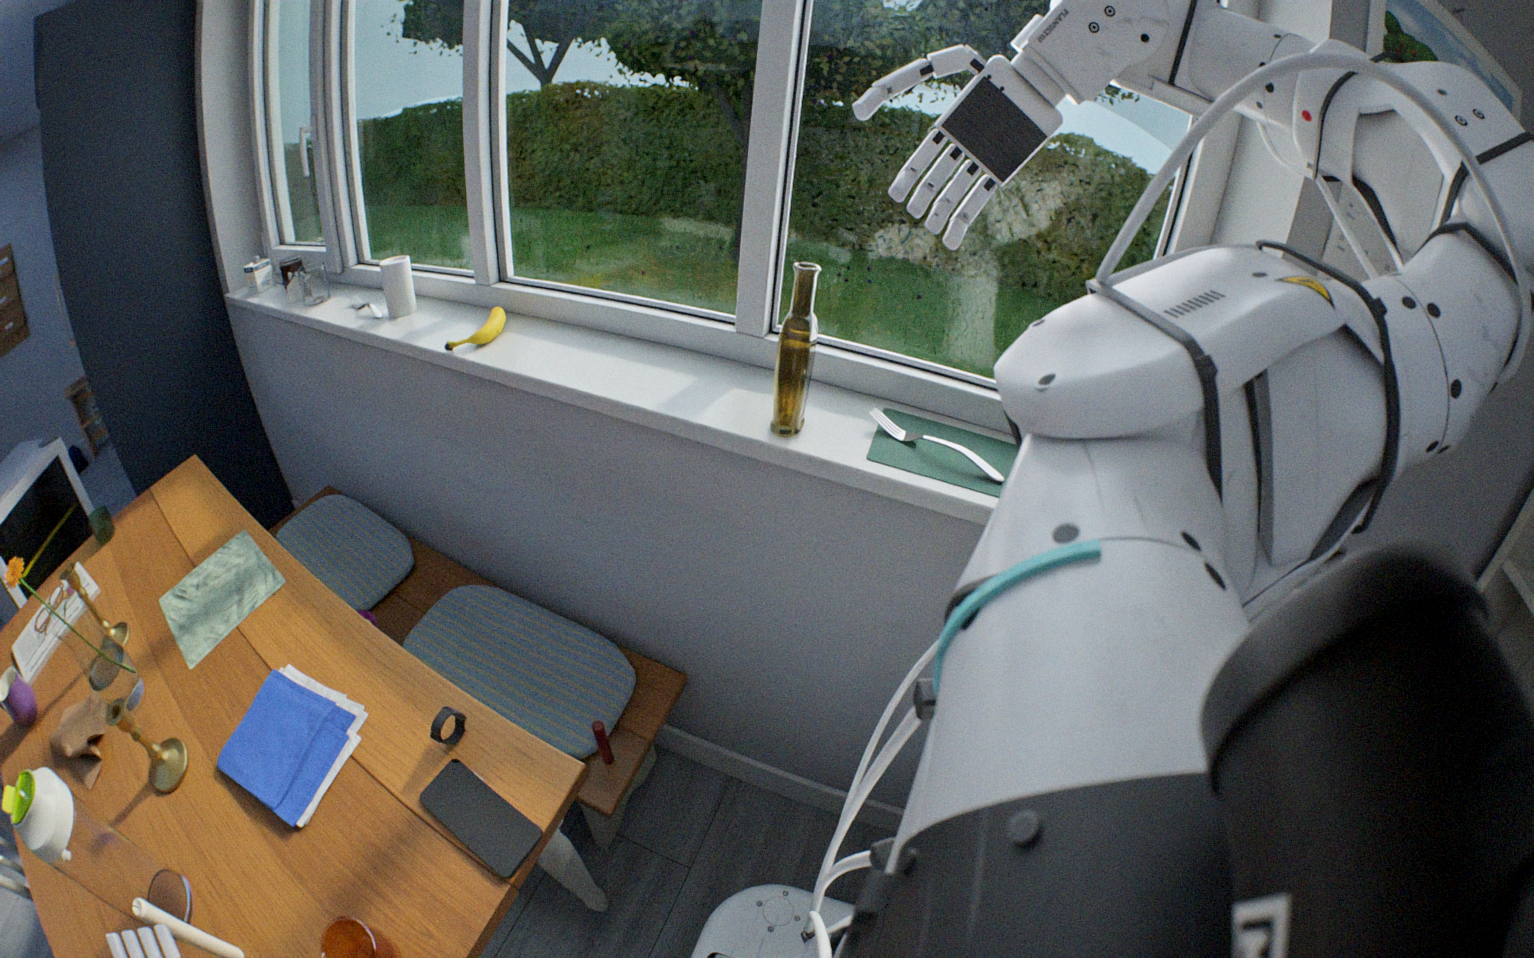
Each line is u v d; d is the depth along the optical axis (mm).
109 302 702
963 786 98
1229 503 152
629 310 888
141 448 926
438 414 931
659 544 880
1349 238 192
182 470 788
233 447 1317
